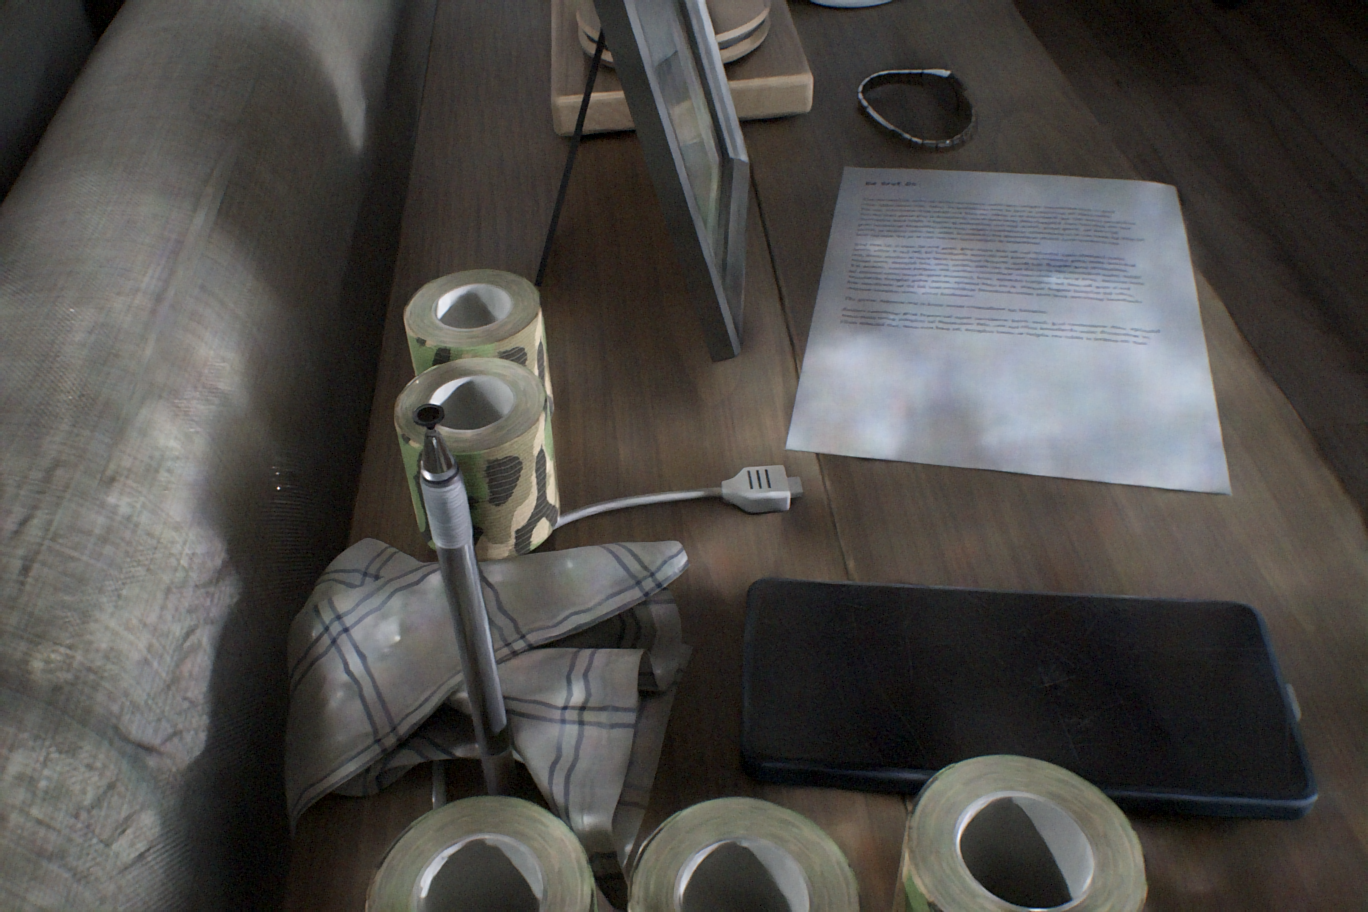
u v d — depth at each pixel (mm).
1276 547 403
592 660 350
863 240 555
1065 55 2435
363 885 340
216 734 391
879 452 451
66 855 303
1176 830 332
